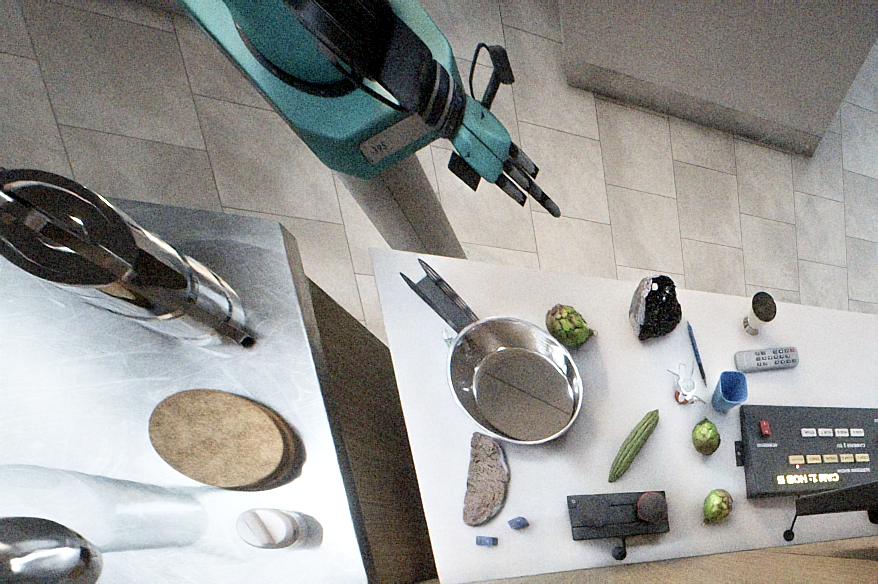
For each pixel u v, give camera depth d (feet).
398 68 1.357
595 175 5.019
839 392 3.331
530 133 4.722
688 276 5.578
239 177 3.897
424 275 2.239
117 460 1.894
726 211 5.671
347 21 1.226
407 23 2.131
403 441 3.125
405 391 2.266
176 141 3.724
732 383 2.809
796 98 5.181
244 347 2.008
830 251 6.346
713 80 4.885
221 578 2.072
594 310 2.578
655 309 2.352
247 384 2.027
